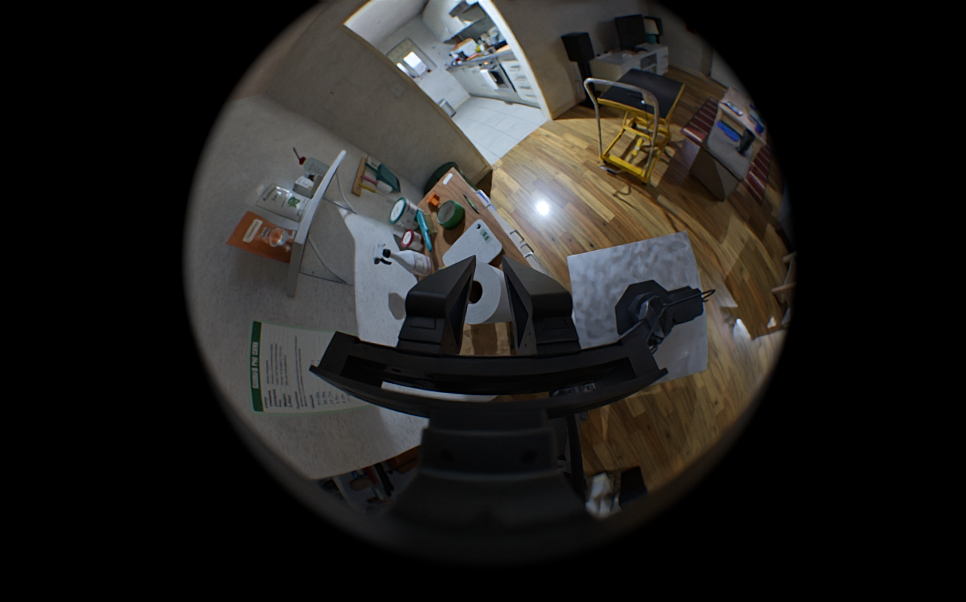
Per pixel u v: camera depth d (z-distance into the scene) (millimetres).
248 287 157
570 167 1378
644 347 55
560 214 1333
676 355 298
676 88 376
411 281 729
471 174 1828
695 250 698
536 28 685
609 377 63
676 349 305
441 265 695
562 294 73
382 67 650
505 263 130
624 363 55
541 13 536
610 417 730
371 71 633
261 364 118
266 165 272
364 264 560
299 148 470
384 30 893
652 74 474
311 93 481
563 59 1001
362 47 439
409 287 694
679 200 808
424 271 685
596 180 1224
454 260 638
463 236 646
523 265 114
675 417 455
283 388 135
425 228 720
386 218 862
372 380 66
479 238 603
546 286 81
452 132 1363
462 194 746
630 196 1047
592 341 465
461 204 730
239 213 159
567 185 1357
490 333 505
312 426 134
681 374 266
